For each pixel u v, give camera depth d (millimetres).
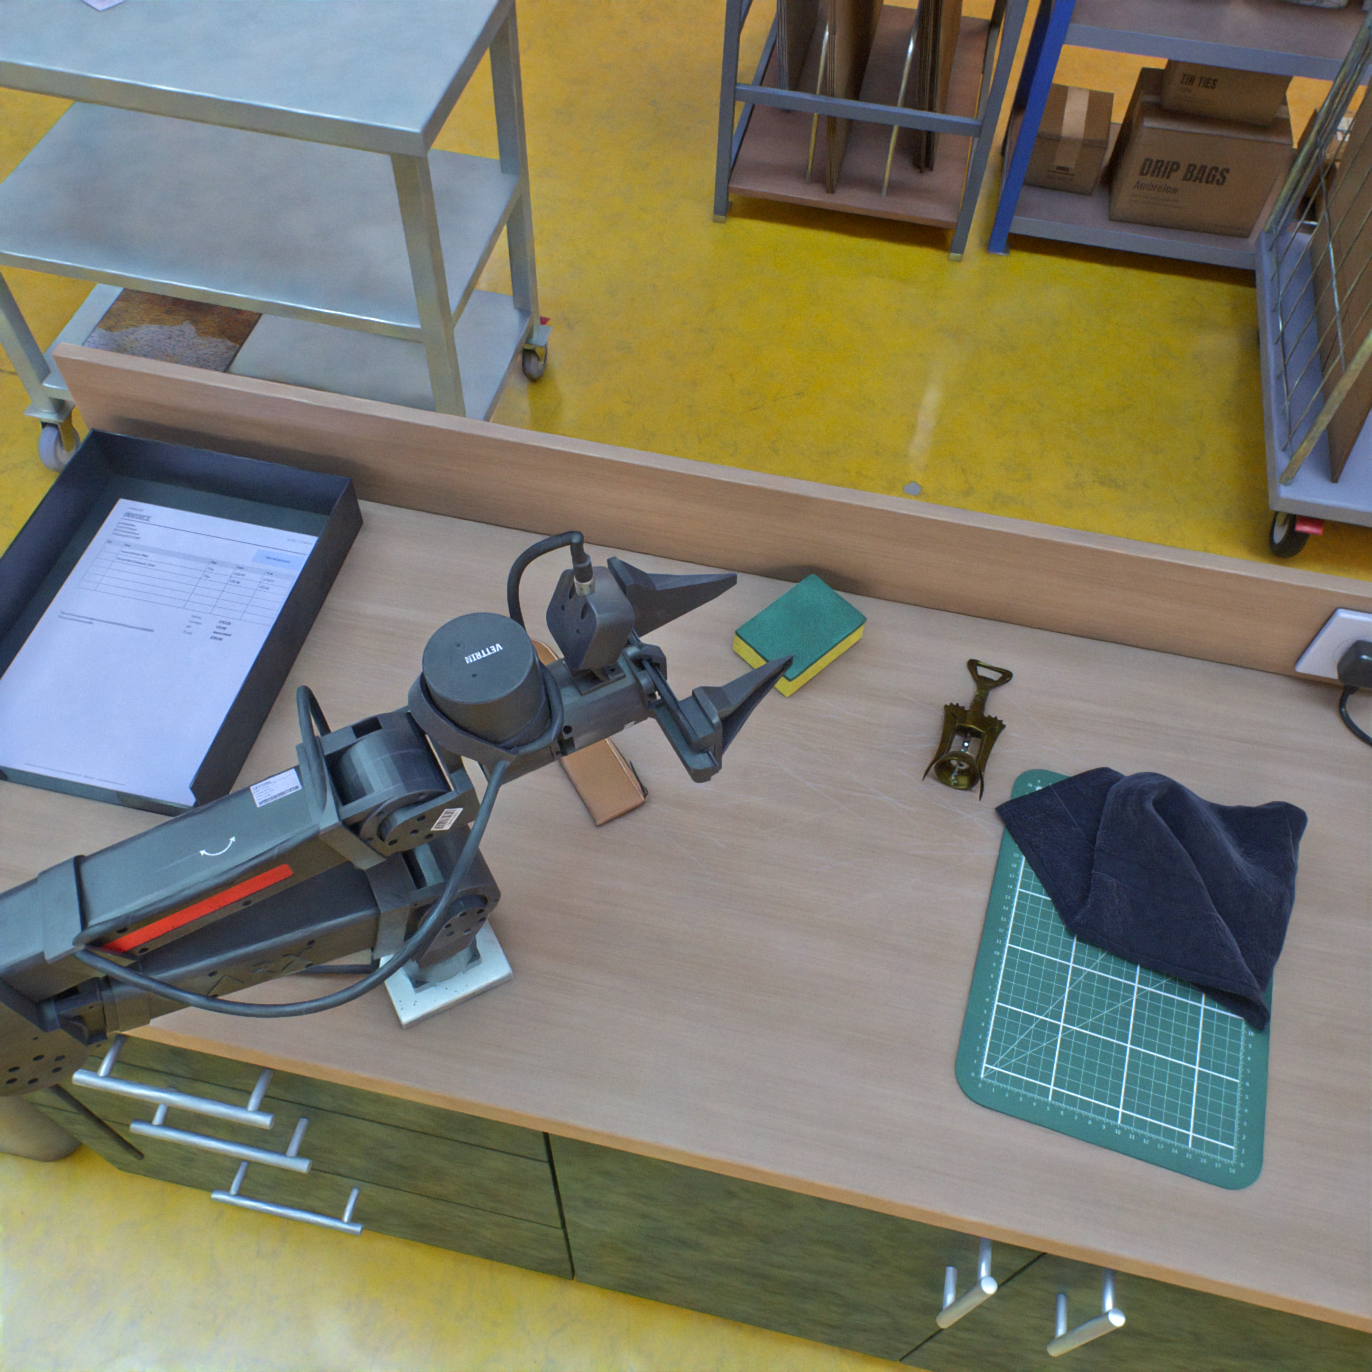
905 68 2639
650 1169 1031
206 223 2111
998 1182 884
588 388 2633
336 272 2052
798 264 2891
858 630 1129
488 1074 914
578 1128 898
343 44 1760
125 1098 1244
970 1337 1296
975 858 1028
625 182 3046
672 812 1042
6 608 1108
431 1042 926
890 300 2829
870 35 3177
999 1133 903
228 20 1783
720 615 1162
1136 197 2802
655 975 961
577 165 3078
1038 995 960
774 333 2752
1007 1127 906
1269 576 1053
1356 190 2352
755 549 1160
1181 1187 887
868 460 2542
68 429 2398
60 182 2158
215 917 724
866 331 2766
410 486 1194
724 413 2604
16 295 2730
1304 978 979
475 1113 926
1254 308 2854
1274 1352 1061
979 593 1143
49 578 1155
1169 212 2816
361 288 2032
